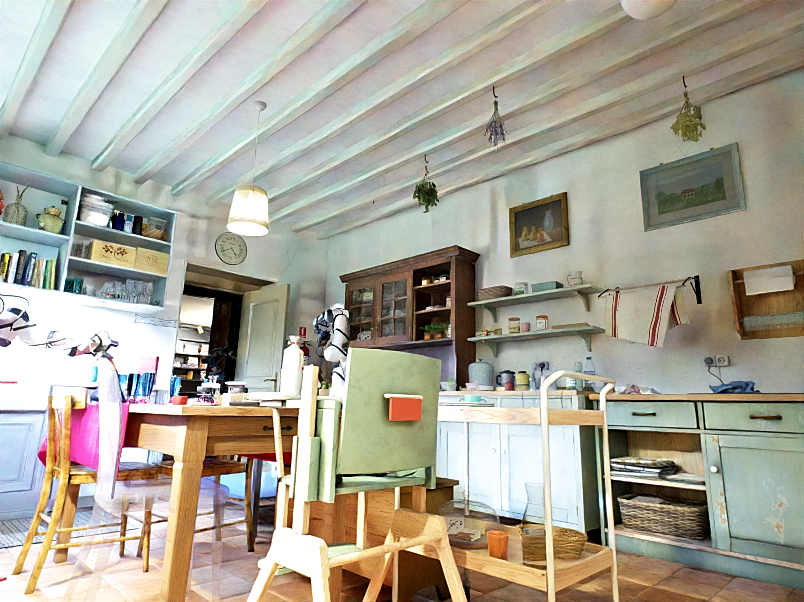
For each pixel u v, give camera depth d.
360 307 5.450
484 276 4.478
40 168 4.203
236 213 3.445
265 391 5.165
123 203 4.402
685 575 2.476
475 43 2.847
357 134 3.934
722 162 3.275
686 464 3.096
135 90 3.464
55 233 3.988
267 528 3.192
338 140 4.029
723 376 3.068
